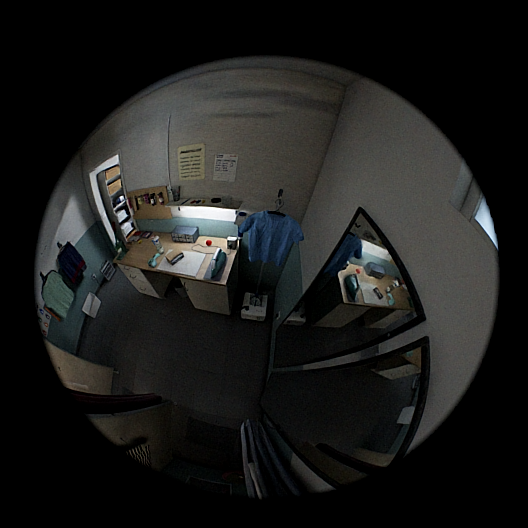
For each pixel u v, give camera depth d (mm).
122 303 1608
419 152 102
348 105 282
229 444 794
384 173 274
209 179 1012
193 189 1083
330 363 459
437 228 137
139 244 1314
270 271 1947
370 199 372
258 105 464
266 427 869
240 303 1991
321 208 847
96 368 568
